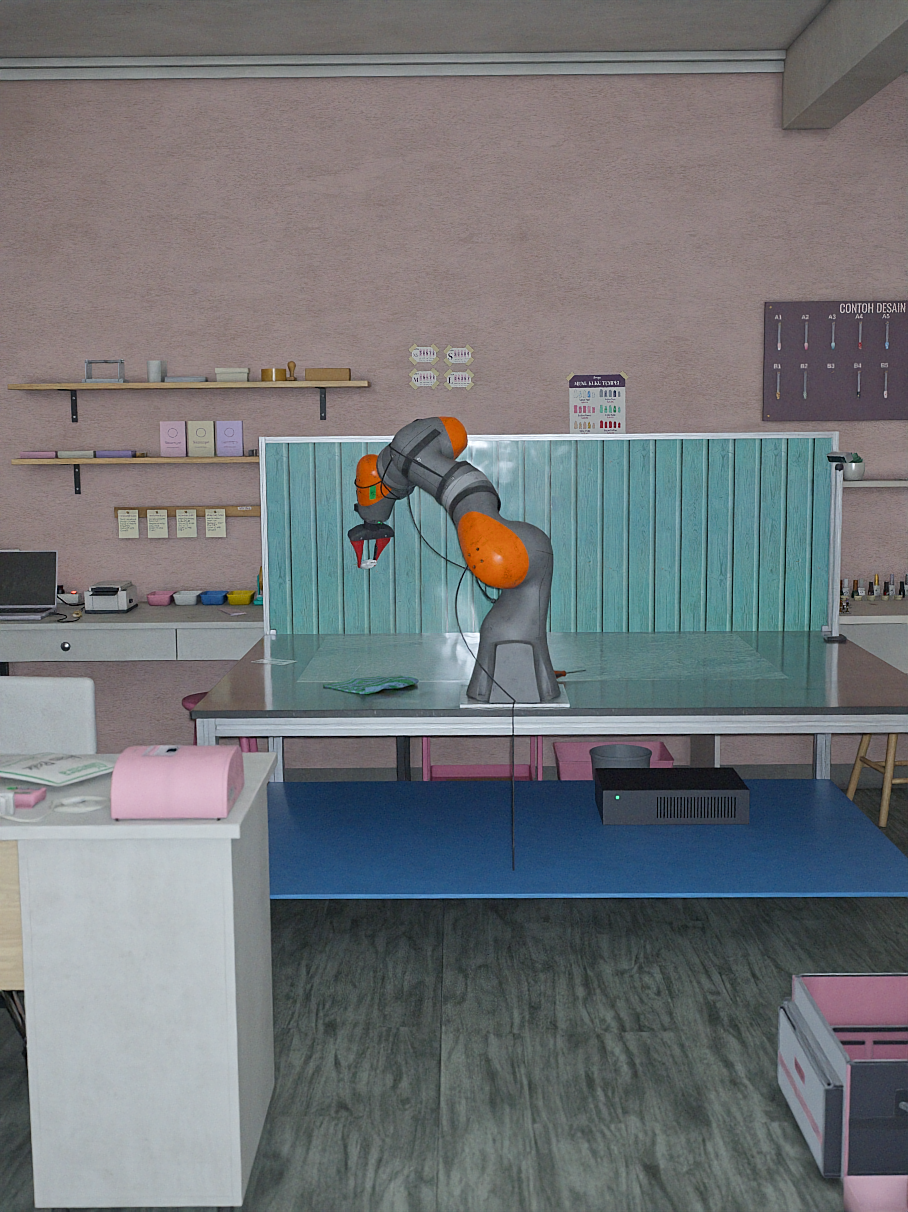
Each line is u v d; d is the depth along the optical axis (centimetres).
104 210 544.8
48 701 356.2
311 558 491.3
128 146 541.8
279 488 488.4
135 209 544.7
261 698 381.1
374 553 447.1
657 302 548.7
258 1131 286.3
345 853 413.3
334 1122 305.2
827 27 472.7
